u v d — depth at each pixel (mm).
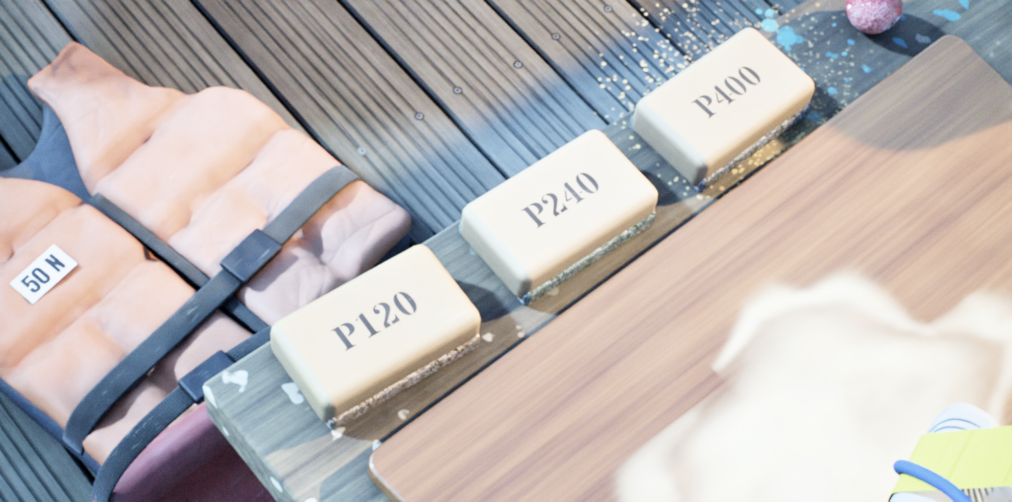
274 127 1947
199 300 1805
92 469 1765
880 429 968
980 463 576
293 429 954
